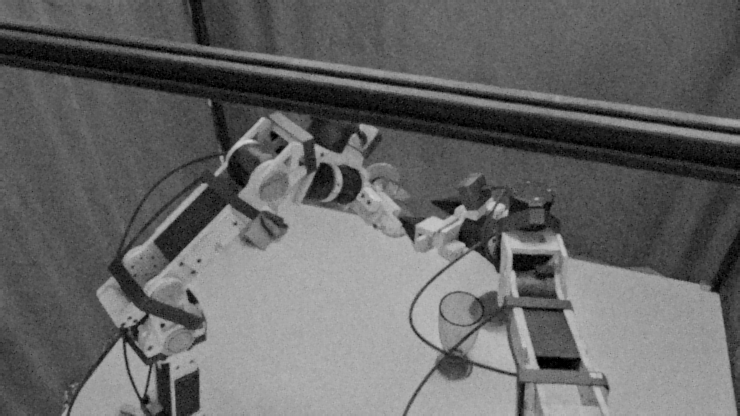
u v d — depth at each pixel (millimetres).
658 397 1156
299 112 292
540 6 1103
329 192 835
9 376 1037
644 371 1200
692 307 1320
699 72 1080
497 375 1199
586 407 588
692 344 1247
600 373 622
